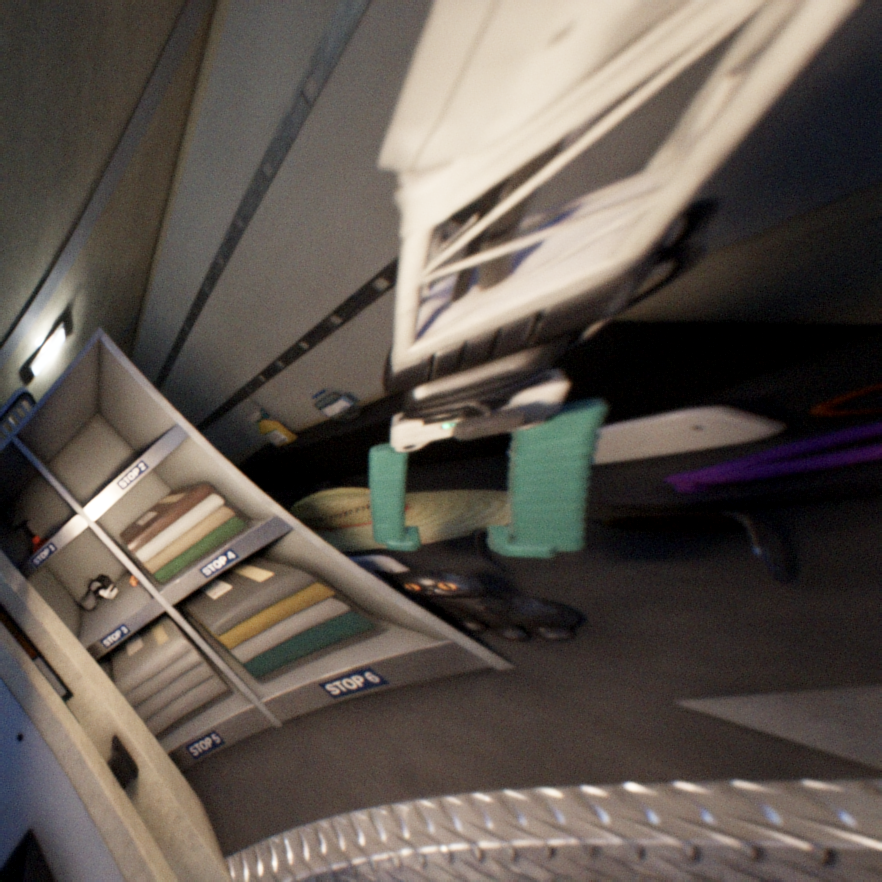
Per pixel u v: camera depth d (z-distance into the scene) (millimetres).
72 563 1049
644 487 638
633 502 618
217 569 569
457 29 179
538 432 391
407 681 533
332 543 858
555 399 367
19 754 436
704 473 603
